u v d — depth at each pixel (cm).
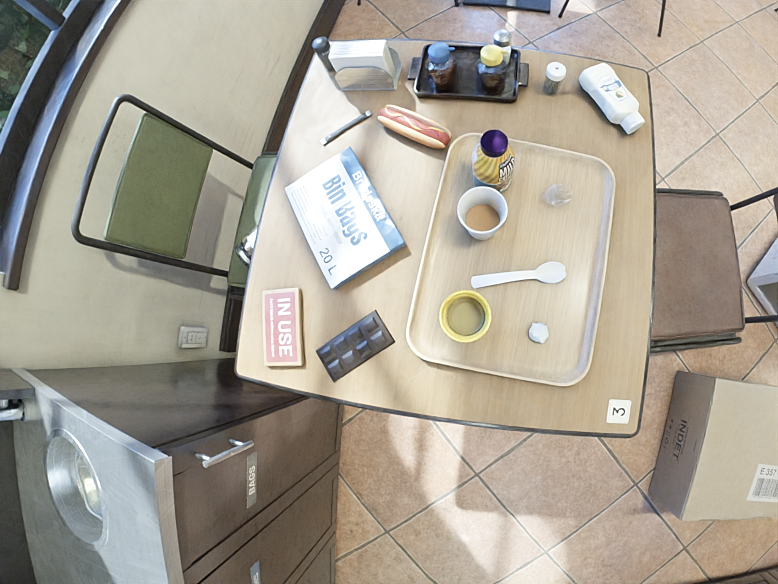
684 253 83.4
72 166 47.5
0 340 32.9
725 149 138.8
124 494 32.3
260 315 56.2
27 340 39.5
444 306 50.9
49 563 28.3
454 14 148.7
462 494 118.5
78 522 32.6
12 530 26.1
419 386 54.8
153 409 49.5
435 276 56.8
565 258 57.3
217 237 106.2
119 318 67.2
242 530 55.1
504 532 116.2
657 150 138.0
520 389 54.7
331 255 55.6
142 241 59.0
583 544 115.1
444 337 55.5
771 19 154.7
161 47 63.2
